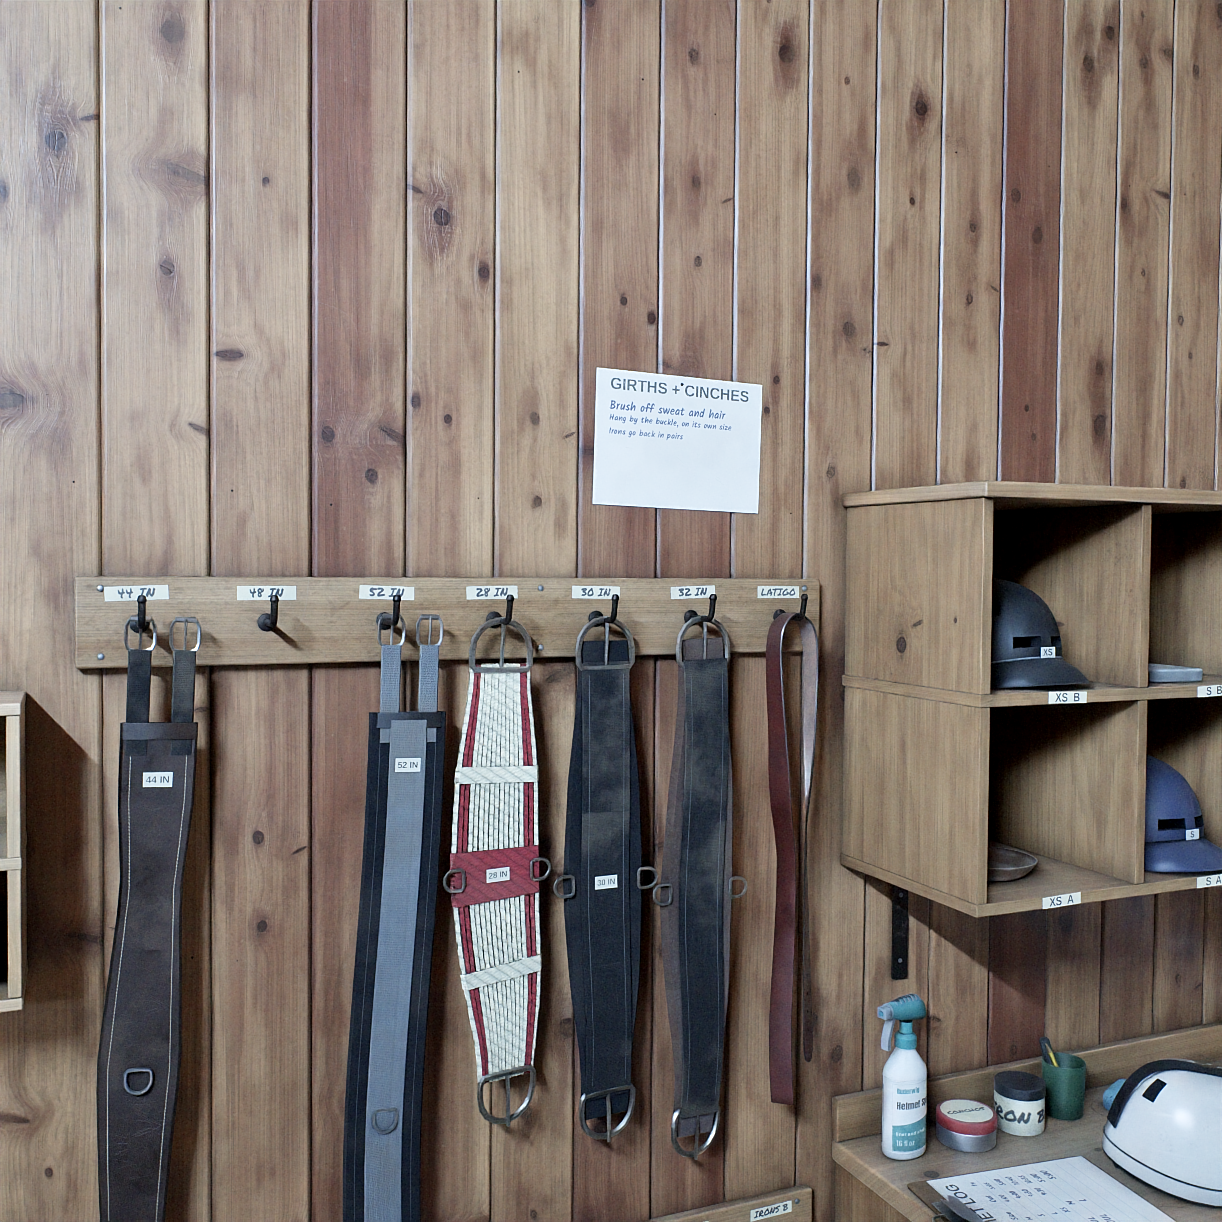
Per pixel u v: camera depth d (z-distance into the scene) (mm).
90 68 1509
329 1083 1667
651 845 1850
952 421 2047
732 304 1876
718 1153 1913
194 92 1558
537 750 1772
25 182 1485
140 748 1493
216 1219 1613
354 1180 1616
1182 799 1900
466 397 1712
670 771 1858
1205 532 2021
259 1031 1627
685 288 1843
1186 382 2256
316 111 1619
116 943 1493
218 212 1574
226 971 1607
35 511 1500
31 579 1501
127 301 1535
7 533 1489
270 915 1628
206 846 1593
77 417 1516
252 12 1583
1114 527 1824
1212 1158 1786
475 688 1670
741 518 1893
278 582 1598
